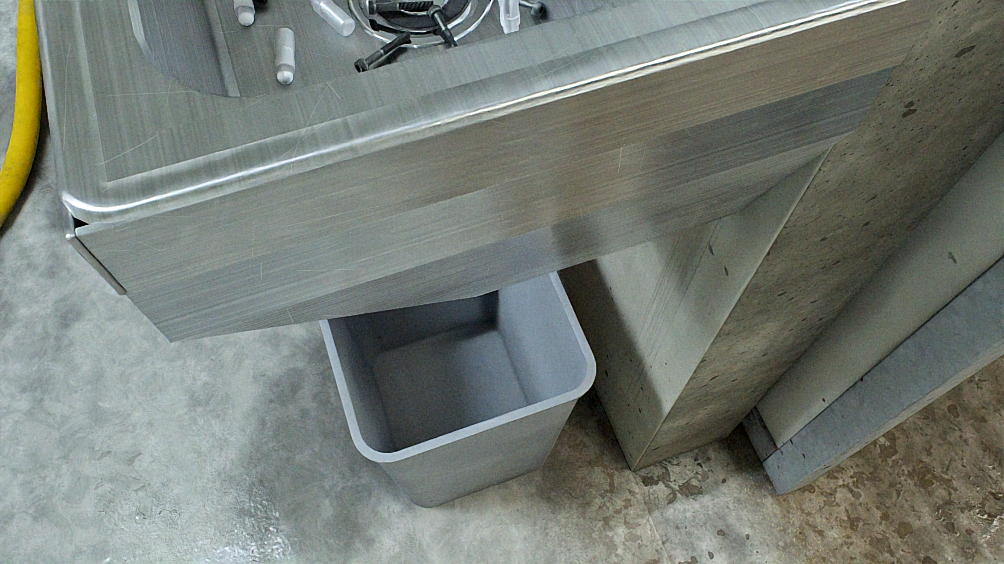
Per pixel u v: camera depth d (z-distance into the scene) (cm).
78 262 126.1
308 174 29.0
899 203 55.9
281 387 116.8
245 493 109.8
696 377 78.0
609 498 109.6
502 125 30.6
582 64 30.8
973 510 109.0
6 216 128.1
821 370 88.8
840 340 83.2
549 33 31.7
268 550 106.4
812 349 89.3
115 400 115.8
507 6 45.6
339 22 46.9
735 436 113.6
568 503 109.3
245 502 109.3
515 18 46.5
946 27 37.7
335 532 107.5
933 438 113.6
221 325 36.5
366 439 79.9
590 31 31.7
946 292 65.7
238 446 112.8
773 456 106.0
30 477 110.7
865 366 80.3
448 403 115.2
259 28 48.2
